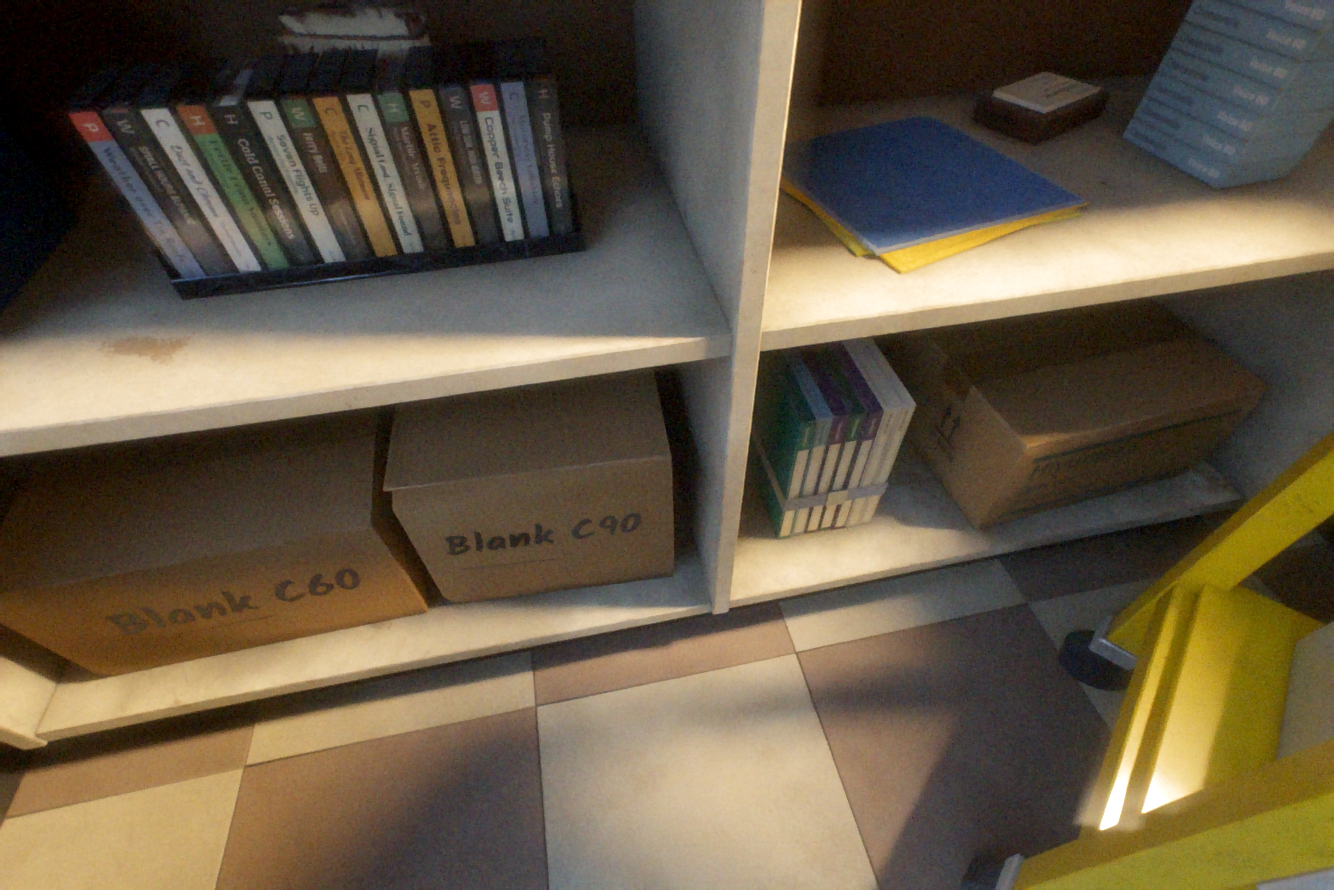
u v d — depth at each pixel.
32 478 0.559
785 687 0.694
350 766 0.641
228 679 0.600
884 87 0.636
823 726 0.666
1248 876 0.310
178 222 0.384
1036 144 0.572
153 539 0.517
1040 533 0.708
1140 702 0.476
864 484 0.657
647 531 0.601
